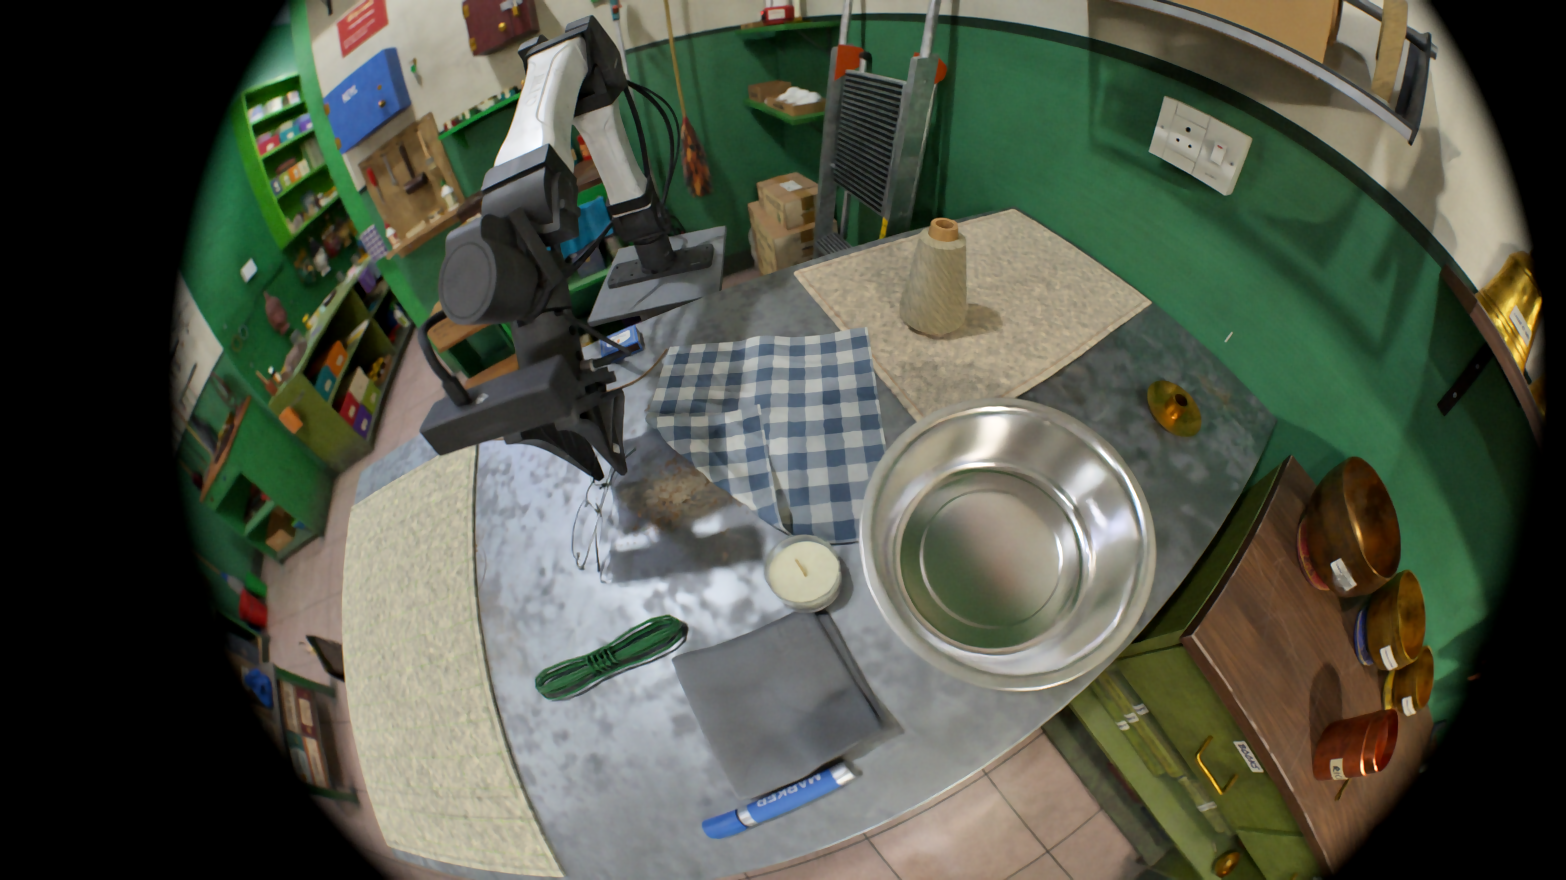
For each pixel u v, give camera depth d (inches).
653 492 13.59
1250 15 5.60
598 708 8.36
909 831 22.62
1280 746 5.29
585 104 13.69
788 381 16.77
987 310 19.60
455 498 12.35
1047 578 11.38
